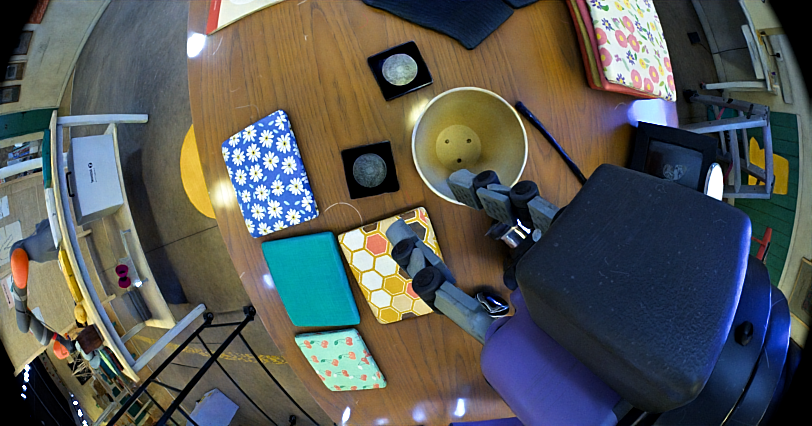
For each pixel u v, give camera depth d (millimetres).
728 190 480
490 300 282
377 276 286
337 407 384
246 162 260
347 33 232
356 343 316
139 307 955
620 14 149
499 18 211
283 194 268
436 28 221
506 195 106
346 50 237
